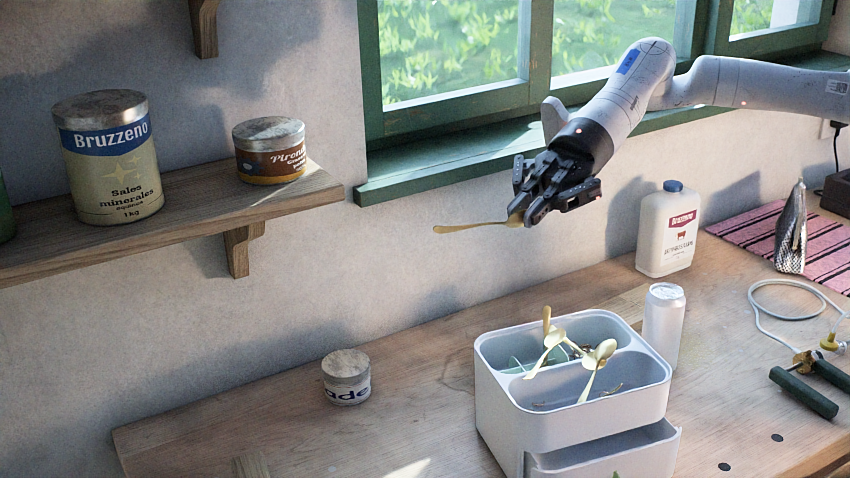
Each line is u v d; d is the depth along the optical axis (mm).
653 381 1228
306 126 1315
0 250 1007
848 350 1474
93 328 1262
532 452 1142
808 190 2100
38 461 1301
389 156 1521
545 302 1655
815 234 1873
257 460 1208
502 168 1516
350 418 1352
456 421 1338
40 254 995
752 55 1938
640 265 1744
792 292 1659
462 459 1258
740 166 1925
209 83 1207
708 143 1833
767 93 1118
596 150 1054
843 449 1292
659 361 1212
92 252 1009
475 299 1652
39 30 1063
